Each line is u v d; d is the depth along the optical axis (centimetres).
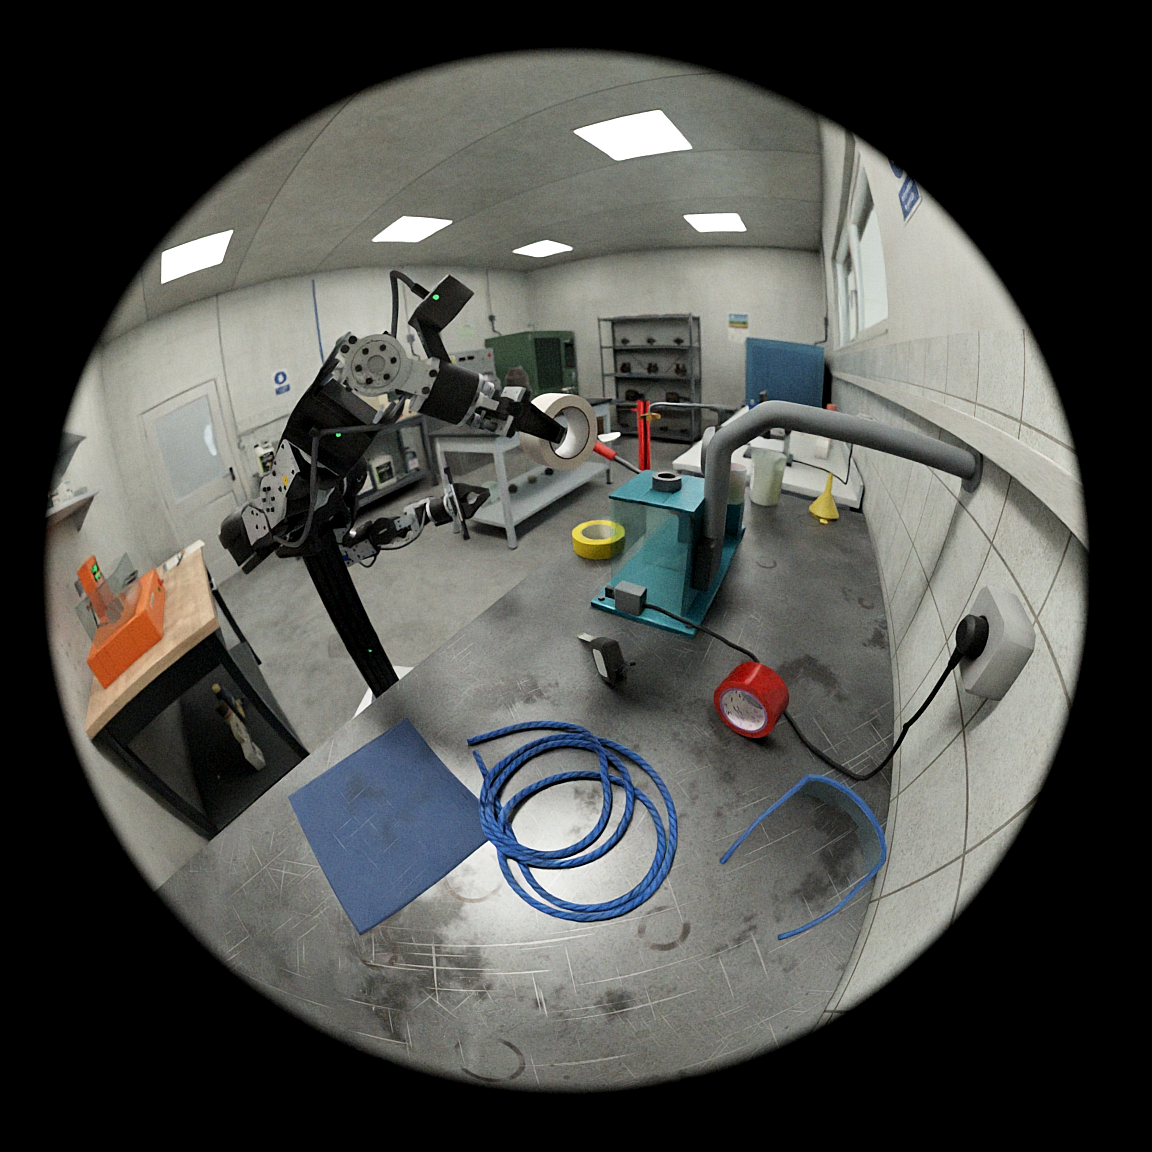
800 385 262.9
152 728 81.3
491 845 34.2
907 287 41.9
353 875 28.8
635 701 50.9
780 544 83.0
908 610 47.6
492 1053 11.7
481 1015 16.1
